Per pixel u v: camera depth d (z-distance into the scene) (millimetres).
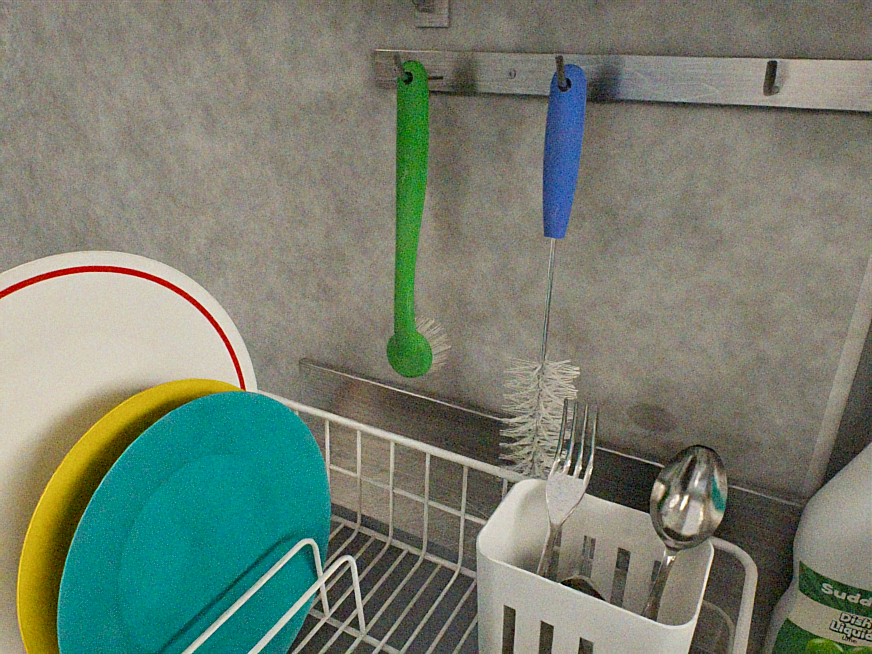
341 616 509
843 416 468
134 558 362
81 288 410
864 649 414
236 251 690
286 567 459
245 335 732
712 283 466
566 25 450
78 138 748
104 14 658
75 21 681
